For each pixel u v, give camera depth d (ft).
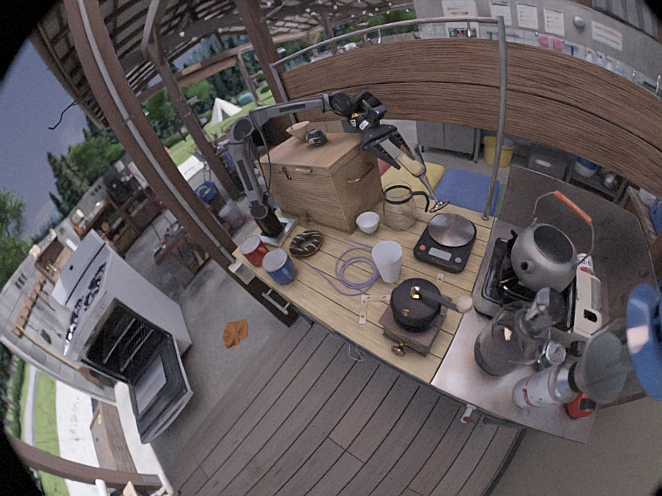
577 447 0.749
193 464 2.530
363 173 2.102
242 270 3.032
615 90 0.441
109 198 8.912
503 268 1.353
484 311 1.379
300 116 2.875
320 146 2.057
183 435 3.045
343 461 2.550
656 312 0.185
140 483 1.450
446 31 4.652
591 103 0.705
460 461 2.102
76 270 2.582
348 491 2.157
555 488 0.585
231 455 2.745
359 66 1.807
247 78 14.436
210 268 6.594
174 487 1.994
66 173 43.759
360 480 2.271
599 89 0.564
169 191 1.911
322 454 2.683
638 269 0.650
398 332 1.246
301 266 2.188
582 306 0.930
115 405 3.532
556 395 0.574
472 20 0.733
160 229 10.897
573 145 1.080
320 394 3.430
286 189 2.379
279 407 3.375
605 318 0.944
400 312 1.125
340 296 1.854
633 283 0.688
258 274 2.271
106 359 2.733
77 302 2.500
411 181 3.677
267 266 2.069
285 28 14.935
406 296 1.157
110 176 9.124
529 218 1.658
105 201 8.998
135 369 3.423
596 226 1.128
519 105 1.219
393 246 1.699
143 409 2.628
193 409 3.509
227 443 2.927
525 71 0.957
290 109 1.615
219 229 2.636
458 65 1.289
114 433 2.465
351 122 1.845
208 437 3.013
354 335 1.599
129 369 3.442
